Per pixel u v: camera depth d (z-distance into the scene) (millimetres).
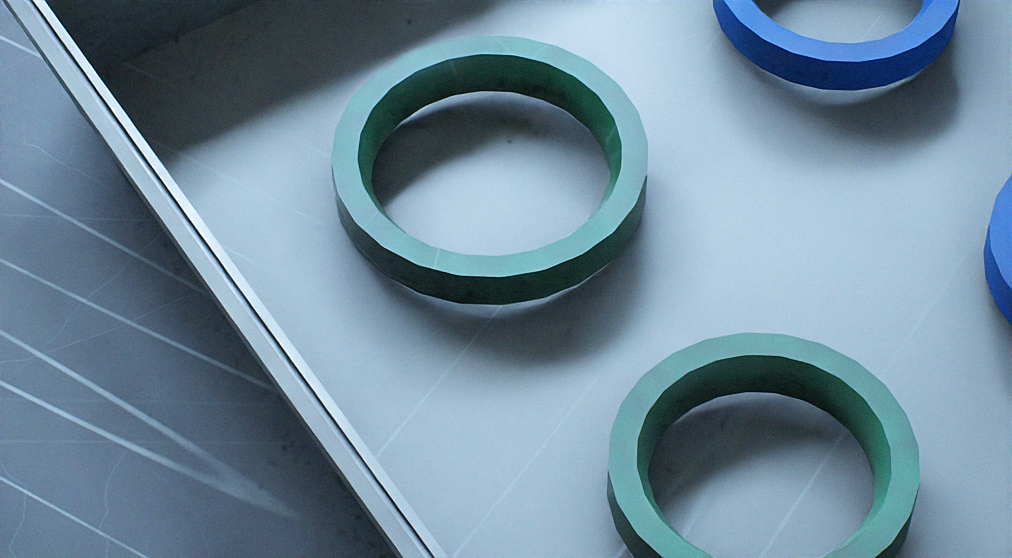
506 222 365
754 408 346
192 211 336
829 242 363
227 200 368
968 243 363
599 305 357
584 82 369
